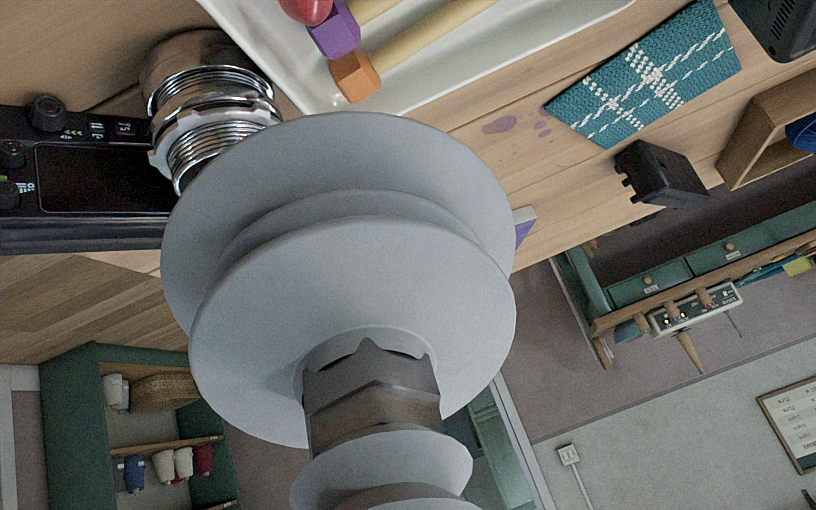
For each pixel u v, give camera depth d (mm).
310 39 257
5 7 197
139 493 2594
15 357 2340
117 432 2747
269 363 53
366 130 56
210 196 57
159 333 2687
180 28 231
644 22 350
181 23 229
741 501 2585
